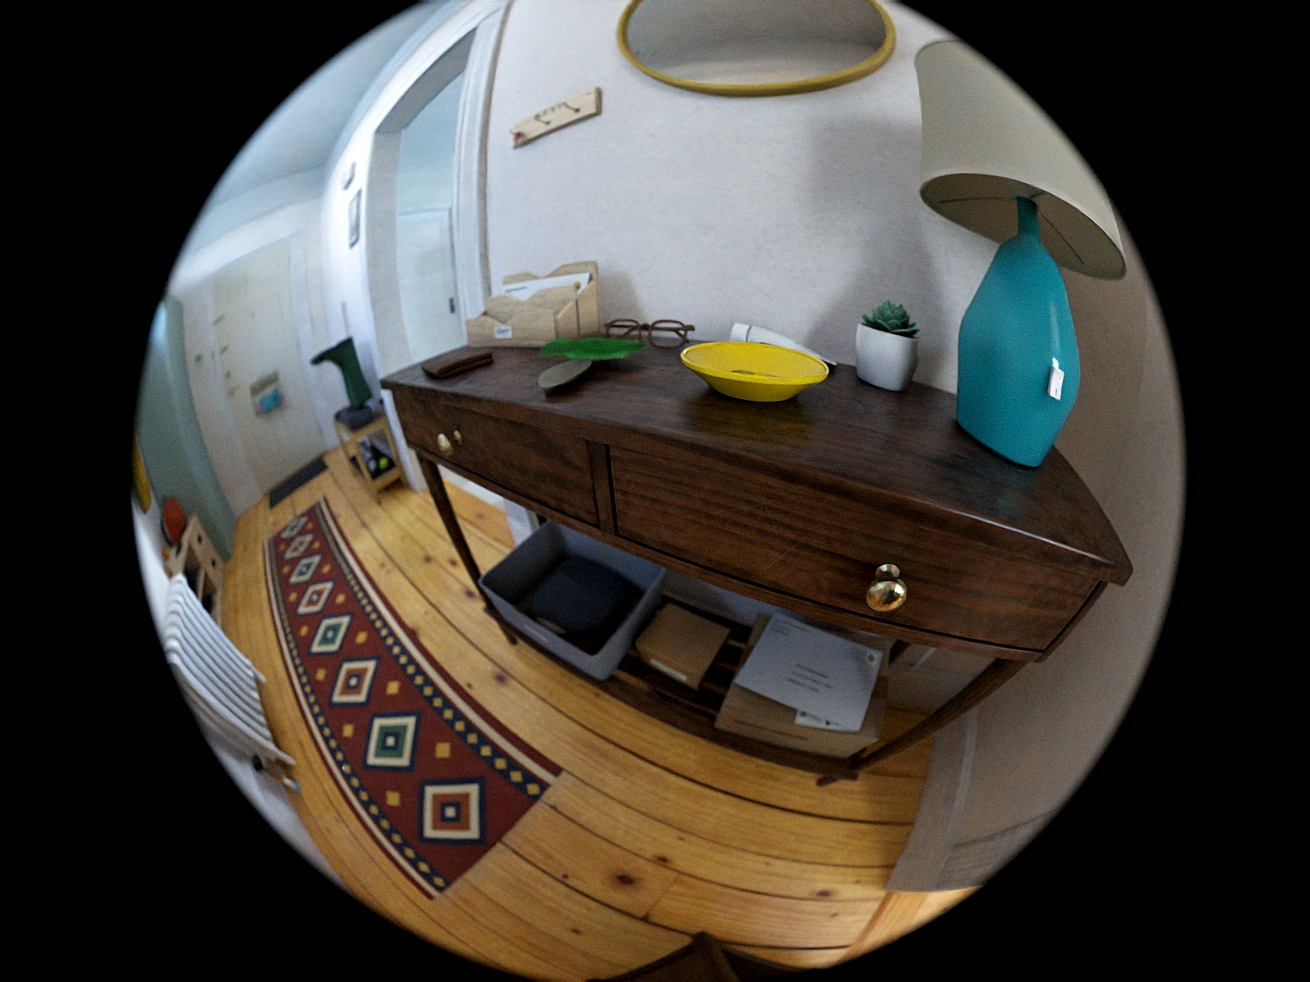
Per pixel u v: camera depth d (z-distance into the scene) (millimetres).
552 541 940
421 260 2459
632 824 488
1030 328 138
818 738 442
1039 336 132
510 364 433
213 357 758
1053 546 114
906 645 534
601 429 263
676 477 269
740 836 443
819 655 537
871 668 494
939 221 267
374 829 259
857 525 211
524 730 693
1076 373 117
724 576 296
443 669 812
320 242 1372
